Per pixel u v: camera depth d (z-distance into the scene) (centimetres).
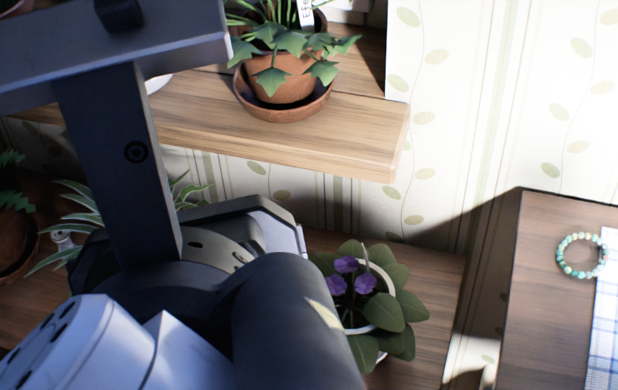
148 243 26.7
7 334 91.3
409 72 79.3
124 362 18.0
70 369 16.9
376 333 80.5
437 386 85.4
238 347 21.0
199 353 21.9
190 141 81.5
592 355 70.7
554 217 82.9
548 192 86.6
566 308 75.0
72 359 17.1
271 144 78.9
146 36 22.8
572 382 69.4
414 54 77.4
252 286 23.6
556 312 74.8
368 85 84.3
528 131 80.6
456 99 80.3
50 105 84.4
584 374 69.9
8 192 85.1
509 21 70.9
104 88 23.3
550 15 69.0
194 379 20.2
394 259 88.2
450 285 94.5
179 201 84.2
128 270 26.7
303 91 79.8
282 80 69.2
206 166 100.2
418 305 83.3
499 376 70.4
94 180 25.0
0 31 22.7
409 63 78.4
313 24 76.3
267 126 80.5
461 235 96.6
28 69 22.5
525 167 84.7
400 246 98.8
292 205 101.4
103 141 24.3
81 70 22.7
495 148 83.9
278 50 77.8
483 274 101.4
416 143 86.8
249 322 21.4
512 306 75.5
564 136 79.6
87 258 36.6
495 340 112.7
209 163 99.6
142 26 22.8
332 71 71.2
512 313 75.0
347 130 79.7
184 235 29.9
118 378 17.7
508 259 97.6
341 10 90.7
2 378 19.7
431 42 75.6
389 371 87.0
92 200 85.5
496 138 82.7
